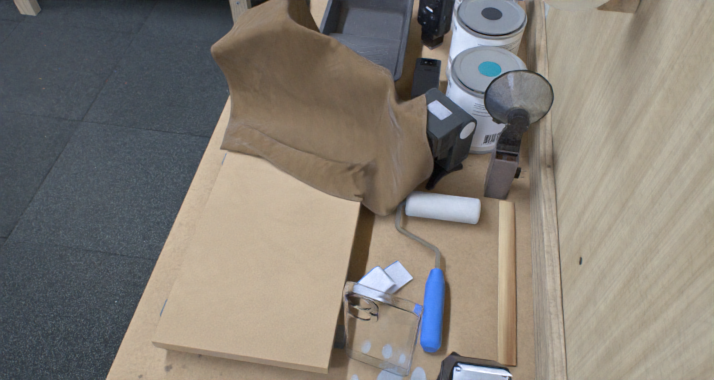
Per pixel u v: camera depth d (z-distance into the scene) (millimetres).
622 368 457
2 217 1739
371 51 952
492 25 850
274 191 758
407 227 771
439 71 903
